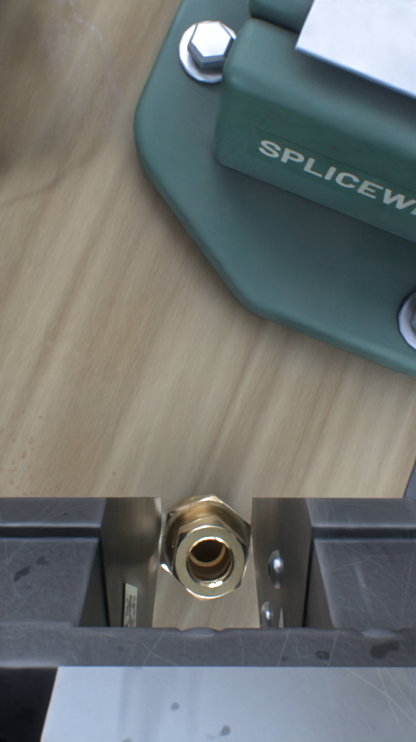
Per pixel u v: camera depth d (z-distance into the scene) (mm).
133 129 185
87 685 51
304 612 76
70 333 178
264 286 168
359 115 128
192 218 170
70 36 187
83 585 65
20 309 178
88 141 184
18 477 174
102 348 178
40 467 175
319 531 70
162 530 175
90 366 178
